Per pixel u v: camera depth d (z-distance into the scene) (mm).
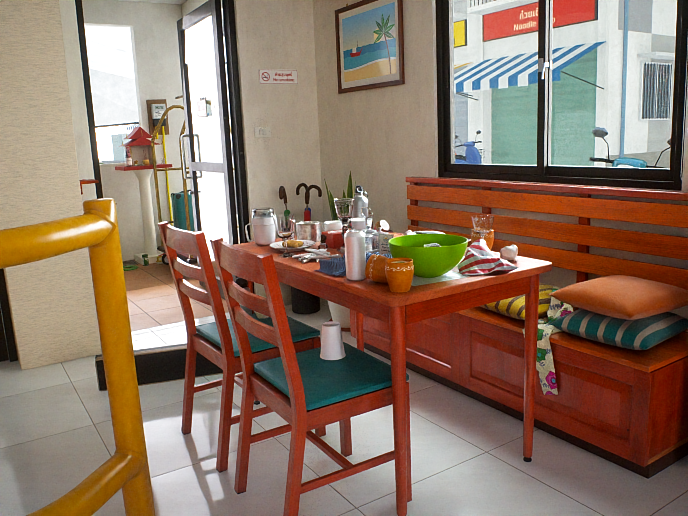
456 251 1842
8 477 2260
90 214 1480
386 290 1803
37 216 3302
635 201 2377
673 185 2305
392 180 3760
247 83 4064
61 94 3276
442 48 3262
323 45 4193
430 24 3273
